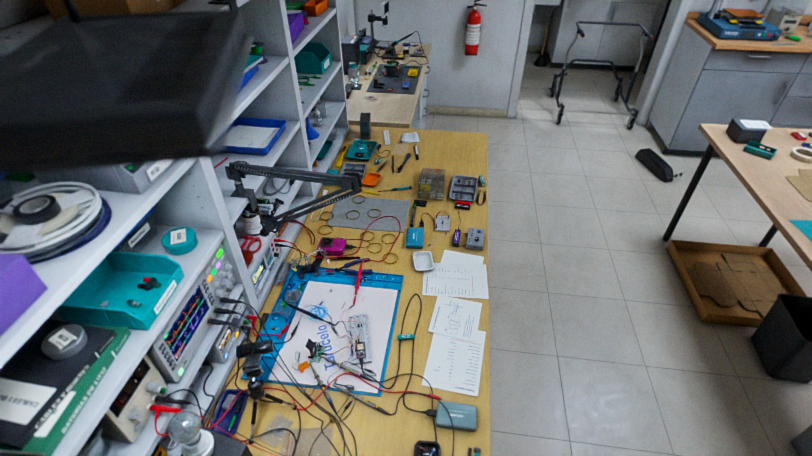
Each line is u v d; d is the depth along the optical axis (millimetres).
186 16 499
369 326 1297
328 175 1064
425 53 3117
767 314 2043
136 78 359
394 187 1856
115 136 312
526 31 3504
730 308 2297
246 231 1377
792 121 3135
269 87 1490
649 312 2284
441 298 1386
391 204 1762
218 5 1024
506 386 1968
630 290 2400
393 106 2458
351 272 1457
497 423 1840
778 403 1902
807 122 3125
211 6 1018
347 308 1349
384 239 1604
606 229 2792
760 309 2276
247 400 1130
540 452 1750
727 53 2912
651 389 1954
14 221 720
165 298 916
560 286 2424
